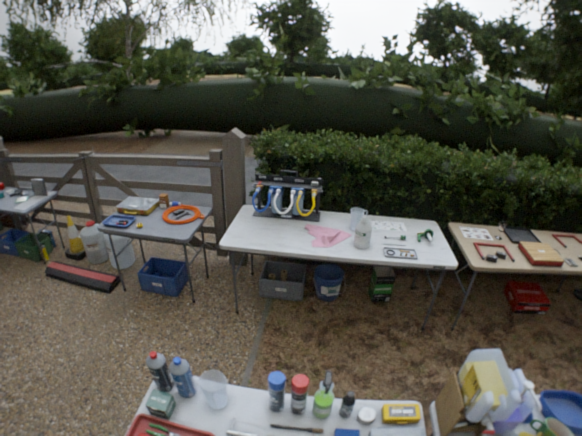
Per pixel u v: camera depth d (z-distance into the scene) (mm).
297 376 1142
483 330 2536
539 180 2688
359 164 2947
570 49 11903
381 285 2863
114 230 2507
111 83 7968
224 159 2926
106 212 4436
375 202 3129
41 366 1941
